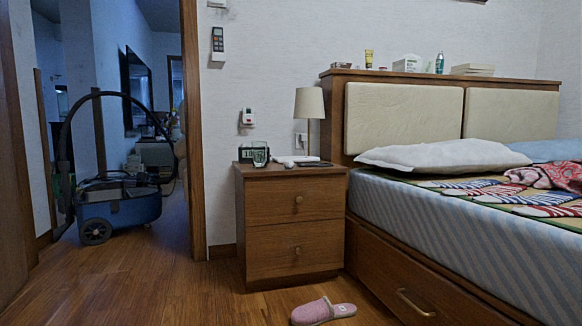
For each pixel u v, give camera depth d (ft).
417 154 3.739
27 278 4.607
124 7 13.159
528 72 6.857
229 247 5.436
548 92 6.062
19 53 5.419
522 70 6.801
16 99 4.780
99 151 9.561
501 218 2.324
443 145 4.015
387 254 3.663
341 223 4.455
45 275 4.825
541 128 6.119
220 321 3.692
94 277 4.762
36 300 4.133
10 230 4.178
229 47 5.021
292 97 5.425
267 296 4.234
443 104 5.392
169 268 5.064
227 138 5.203
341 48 5.560
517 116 5.903
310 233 4.337
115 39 11.569
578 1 6.081
